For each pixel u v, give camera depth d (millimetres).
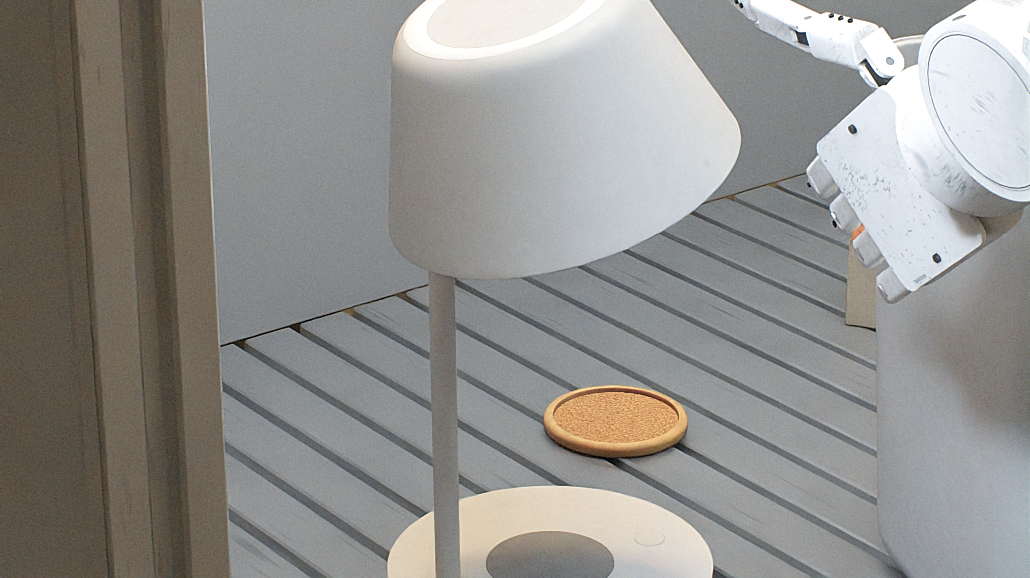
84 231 677
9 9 667
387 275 1876
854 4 2094
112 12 660
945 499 1400
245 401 1733
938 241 1086
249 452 1651
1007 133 961
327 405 1715
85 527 708
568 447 1652
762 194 2076
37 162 676
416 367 1770
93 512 707
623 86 1305
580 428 1670
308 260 1826
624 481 1614
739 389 1739
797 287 1900
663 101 1320
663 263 1943
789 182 2102
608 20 1305
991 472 1332
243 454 1653
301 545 1538
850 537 1554
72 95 661
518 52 1292
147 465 714
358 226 1845
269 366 1771
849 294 1827
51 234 680
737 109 2048
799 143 2105
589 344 1806
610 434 1662
